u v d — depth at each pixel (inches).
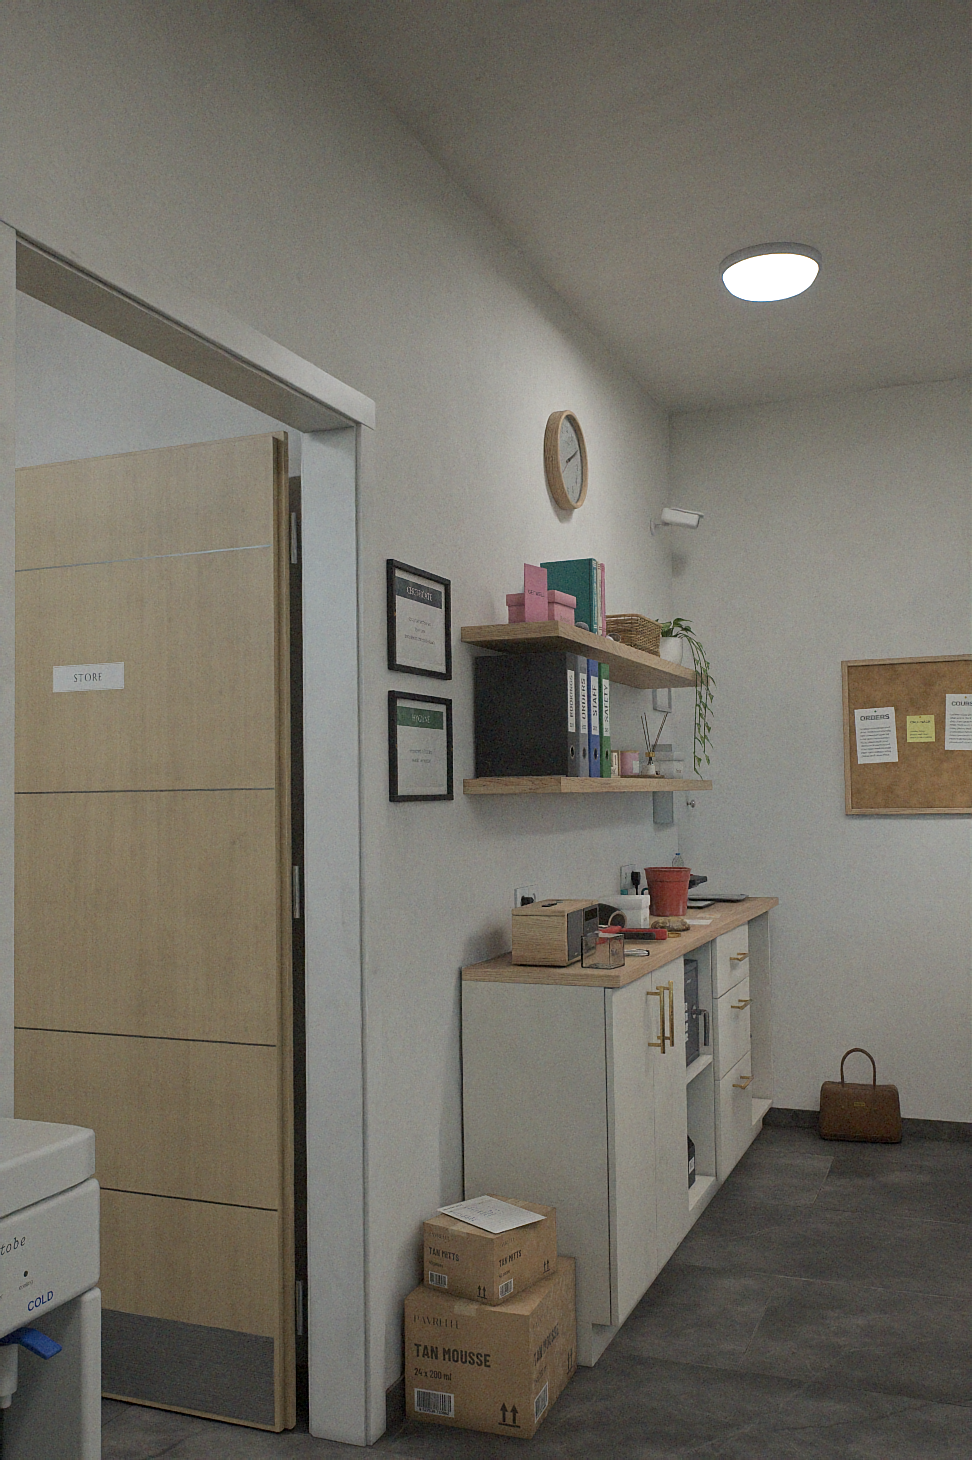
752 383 191.44
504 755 124.85
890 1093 185.29
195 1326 106.52
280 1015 105.29
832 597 196.18
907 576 192.10
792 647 198.20
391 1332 106.34
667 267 148.53
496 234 137.08
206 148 86.50
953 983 187.51
